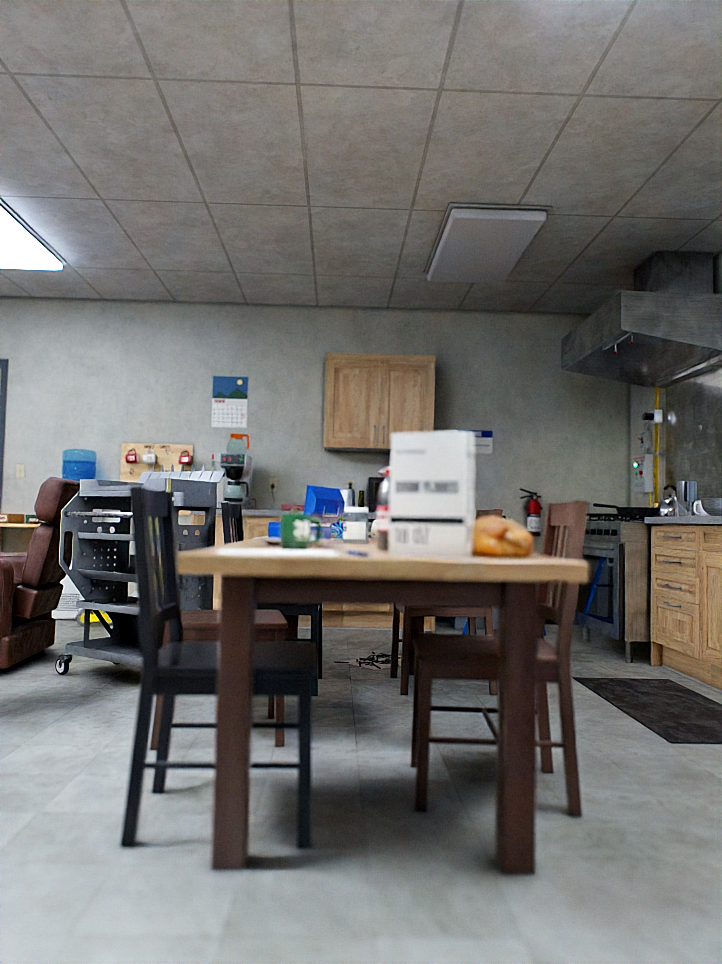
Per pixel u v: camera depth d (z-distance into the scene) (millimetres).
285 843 1913
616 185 4006
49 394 6279
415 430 6012
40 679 3745
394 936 1495
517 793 1783
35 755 2565
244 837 1761
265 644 2270
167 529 2280
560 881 1743
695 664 4087
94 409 6282
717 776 2510
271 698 3108
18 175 4051
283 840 1931
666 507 4973
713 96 3162
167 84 3166
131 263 5419
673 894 1693
